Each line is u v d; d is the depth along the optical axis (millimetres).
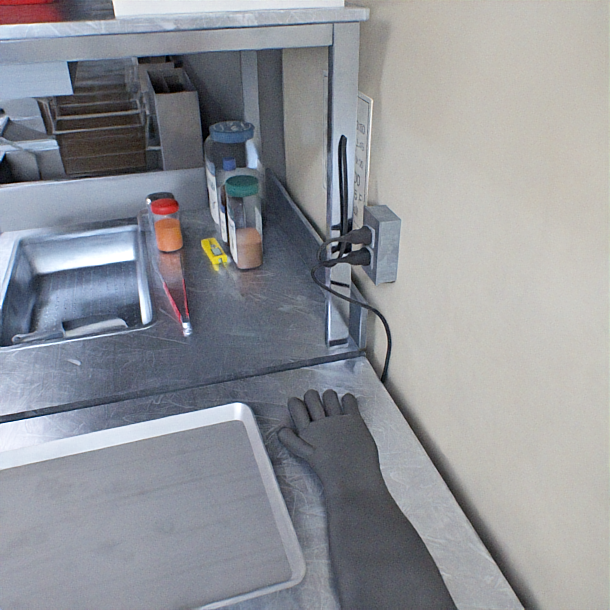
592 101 525
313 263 1346
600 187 532
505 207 676
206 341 1154
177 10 789
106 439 916
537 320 651
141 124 1930
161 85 2226
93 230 1590
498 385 750
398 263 994
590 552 625
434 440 964
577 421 613
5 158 2168
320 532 786
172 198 1533
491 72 662
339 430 908
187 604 703
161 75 2208
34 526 798
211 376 1063
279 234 1555
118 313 1424
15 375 1072
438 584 694
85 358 1112
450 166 780
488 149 691
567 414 627
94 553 762
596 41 511
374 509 780
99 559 754
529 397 689
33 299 1482
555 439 653
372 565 711
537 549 722
